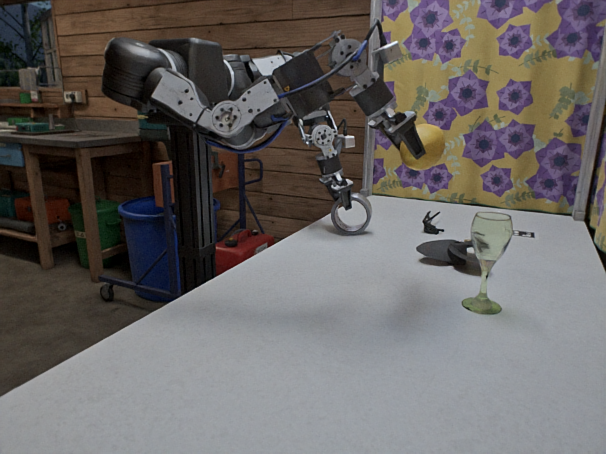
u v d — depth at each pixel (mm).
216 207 2624
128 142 2921
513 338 684
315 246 1096
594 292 852
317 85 727
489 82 1448
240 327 707
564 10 1314
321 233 1202
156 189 2192
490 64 1433
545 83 1377
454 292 846
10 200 3500
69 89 3333
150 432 484
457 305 792
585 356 638
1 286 2763
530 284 886
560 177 1412
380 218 1359
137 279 2602
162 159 3104
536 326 722
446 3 1429
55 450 457
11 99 3531
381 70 741
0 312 2434
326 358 626
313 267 961
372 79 718
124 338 670
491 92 1454
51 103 3454
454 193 1558
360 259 1012
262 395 547
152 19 2859
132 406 524
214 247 1059
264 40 2561
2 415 505
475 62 1436
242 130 733
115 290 2731
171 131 958
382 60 733
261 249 2578
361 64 717
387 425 499
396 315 753
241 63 1057
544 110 1397
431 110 1527
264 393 551
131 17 2927
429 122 1541
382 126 827
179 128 946
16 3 3479
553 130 1402
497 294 839
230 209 2955
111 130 3222
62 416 505
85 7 3075
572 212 1407
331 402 536
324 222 1308
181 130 946
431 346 660
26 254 3321
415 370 601
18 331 2242
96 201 3048
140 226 2455
